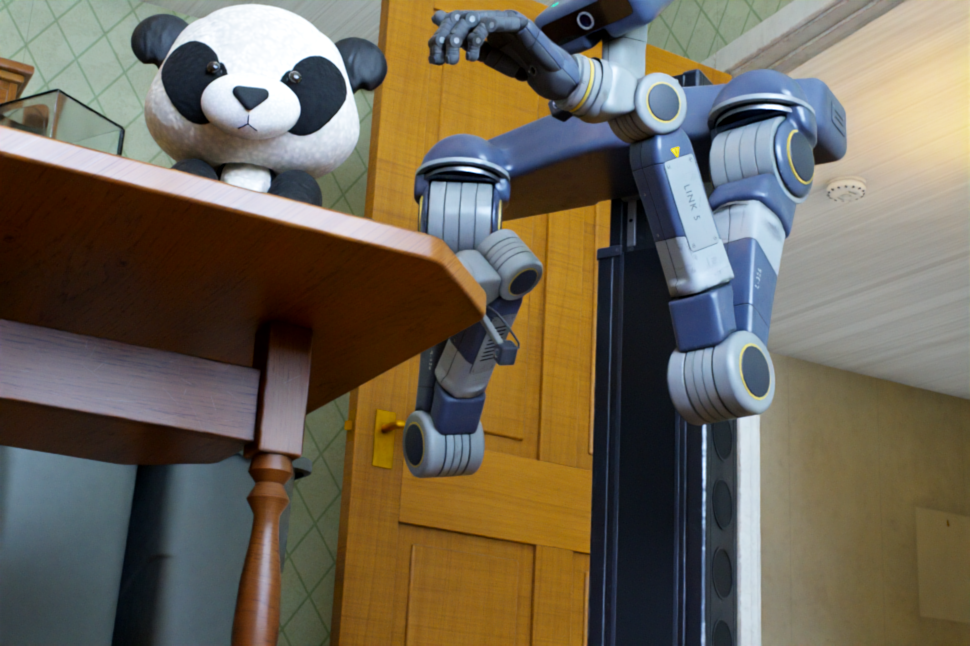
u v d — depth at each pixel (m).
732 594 1.909
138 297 1.384
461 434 2.024
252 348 1.513
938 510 7.076
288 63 1.433
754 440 3.433
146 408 1.355
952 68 4.296
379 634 2.774
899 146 4.783
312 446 4.086
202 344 1.509
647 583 1.875
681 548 1.866
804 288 6.029
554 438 3.089
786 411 6.778
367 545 2.805
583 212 3.275
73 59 4.034
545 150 1.971
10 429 1.889
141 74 4.119
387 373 2.917
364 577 2.786
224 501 2.520
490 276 1.842
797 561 6.593
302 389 1.420
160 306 1.405
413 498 2.881
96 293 1.380
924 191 5.096
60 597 2.338
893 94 4.460
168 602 2.442
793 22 3.426
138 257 1.286
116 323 1.461
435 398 2.008
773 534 6.567
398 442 2.893
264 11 1.460
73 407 1.323
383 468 2.862
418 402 2.049
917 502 7.024
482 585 2.920
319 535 4.031
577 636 3.016
